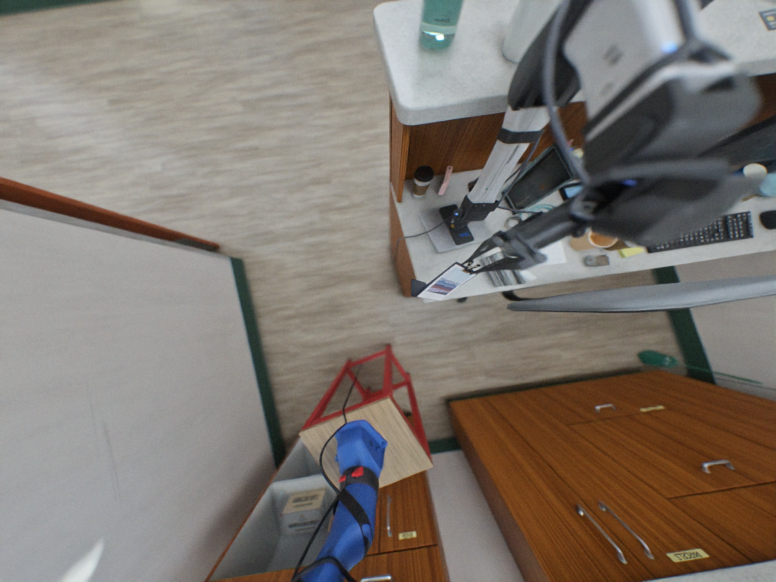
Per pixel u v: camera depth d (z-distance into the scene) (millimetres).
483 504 858
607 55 160
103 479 552
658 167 141
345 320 1309
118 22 1443
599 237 562
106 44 1433
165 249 873
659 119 130
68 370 542
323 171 1371
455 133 449
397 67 289
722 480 575
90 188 1368
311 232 1345
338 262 1333
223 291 1121
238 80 1414
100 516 531
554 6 228
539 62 203
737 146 398
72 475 506
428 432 1265
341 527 368
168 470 690
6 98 1410
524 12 240
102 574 511
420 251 586
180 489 709
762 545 441
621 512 537
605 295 422
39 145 1388
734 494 539
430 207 594
